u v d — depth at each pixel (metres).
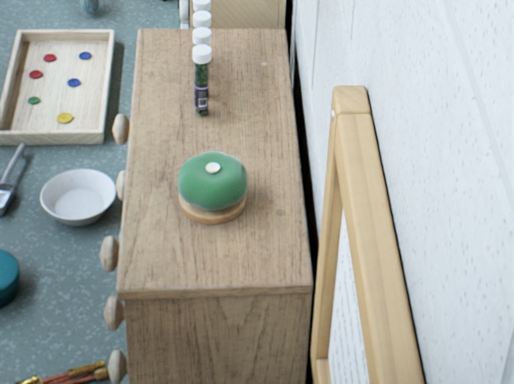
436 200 0.507
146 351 0.980
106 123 1.519
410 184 0.569
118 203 1.393
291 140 1.106
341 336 0.739
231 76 1.186
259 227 1.002
